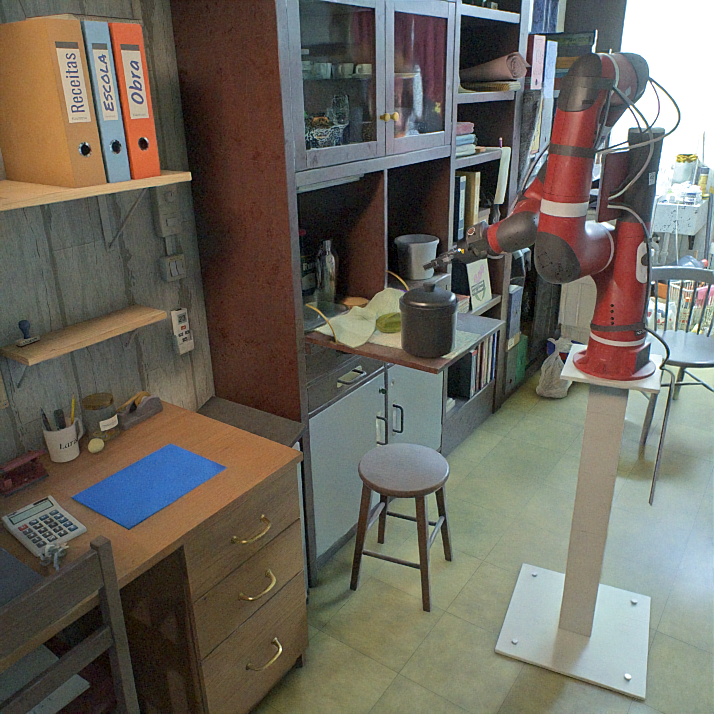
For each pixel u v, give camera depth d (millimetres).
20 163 1461
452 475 2930
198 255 2058
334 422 2195
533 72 2961
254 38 1658
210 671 1586
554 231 1512
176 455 1698
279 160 1741
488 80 2813
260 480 1586
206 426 1846
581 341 3864
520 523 2601
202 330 2138
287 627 1832
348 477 2346
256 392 2110
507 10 2759
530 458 3047
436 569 2365
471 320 2059
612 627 2082
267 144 1747
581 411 3468
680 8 4511
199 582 1486
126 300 1871
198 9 1732
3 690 1378
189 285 2053
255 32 1650
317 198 2325
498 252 1743
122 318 1782
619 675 1913
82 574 1156
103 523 1442
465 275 3003
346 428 2266
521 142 3015
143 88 1447
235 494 1534
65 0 1555
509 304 3301
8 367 1624
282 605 1788
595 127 1415
